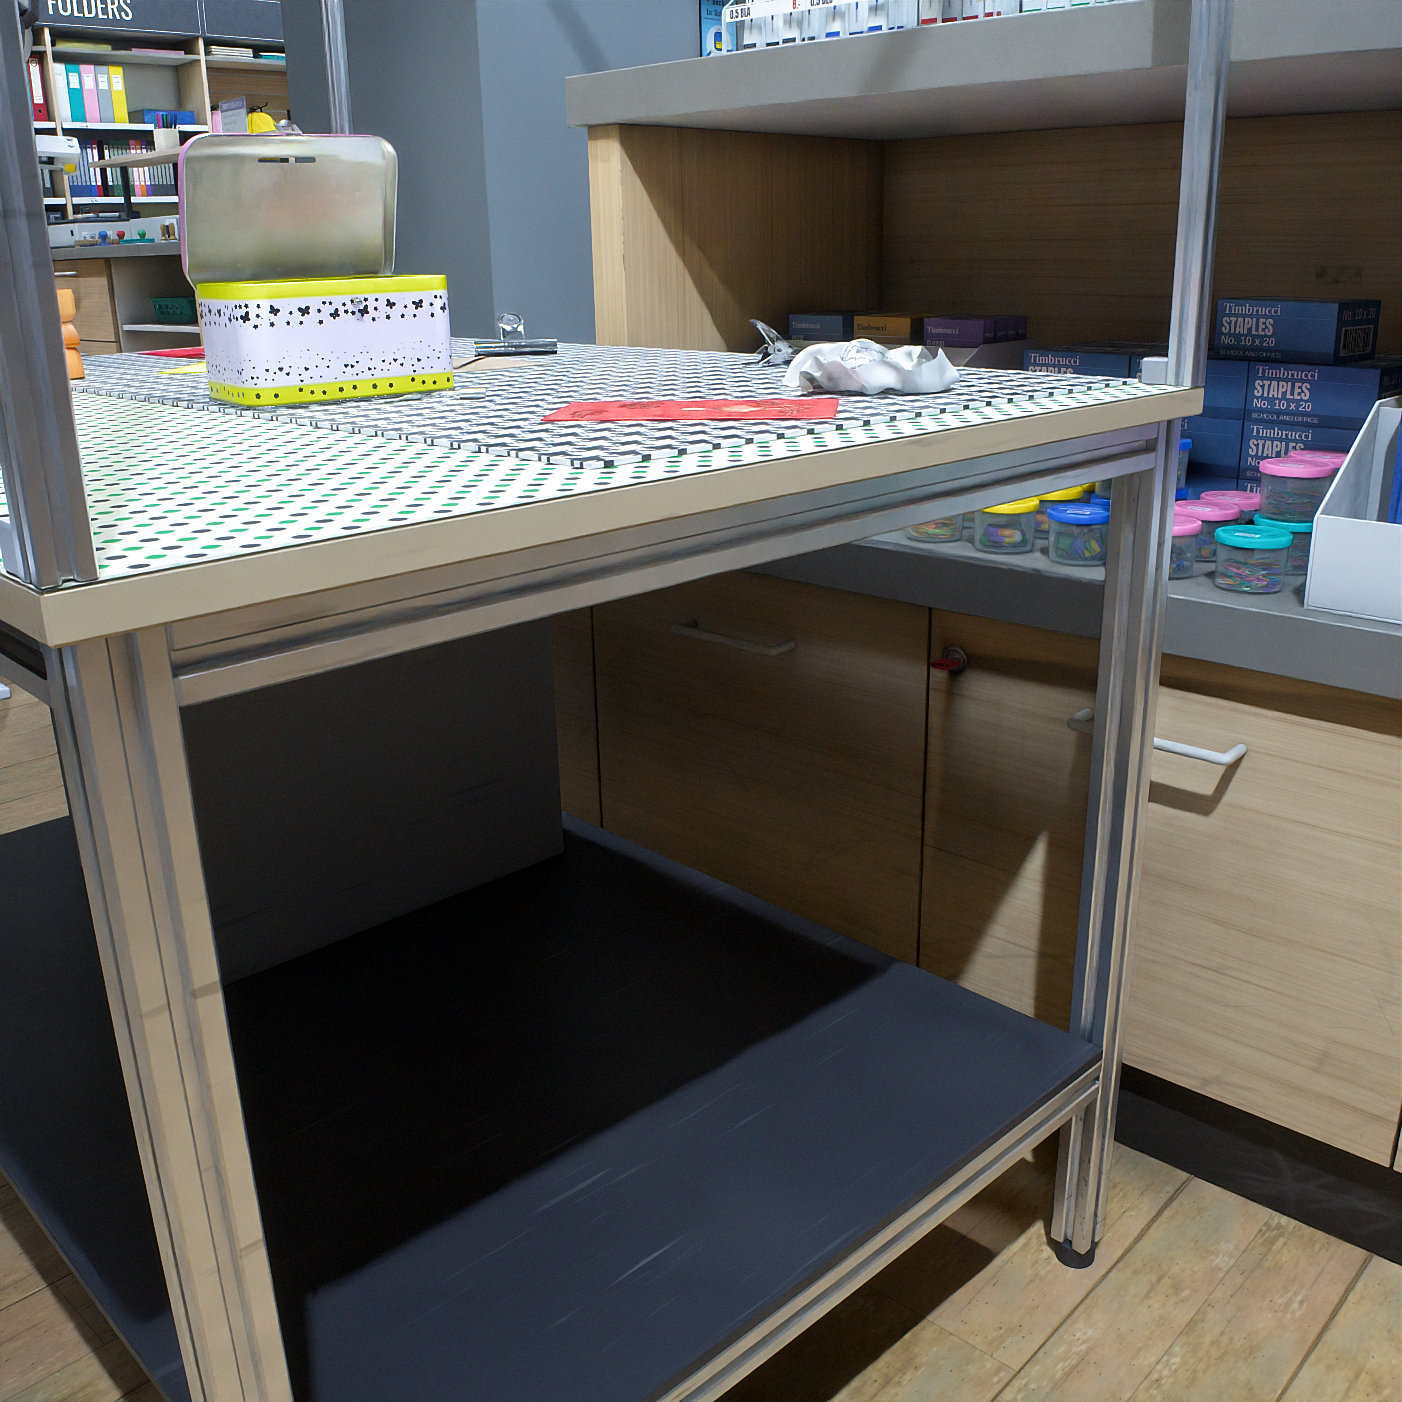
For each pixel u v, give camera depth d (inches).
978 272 65.66
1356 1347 41.54
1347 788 41.43
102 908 19.45
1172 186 58.12
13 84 15.19
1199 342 35.84
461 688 51.21
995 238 64.57
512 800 54.15
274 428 31.64
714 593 58.17
